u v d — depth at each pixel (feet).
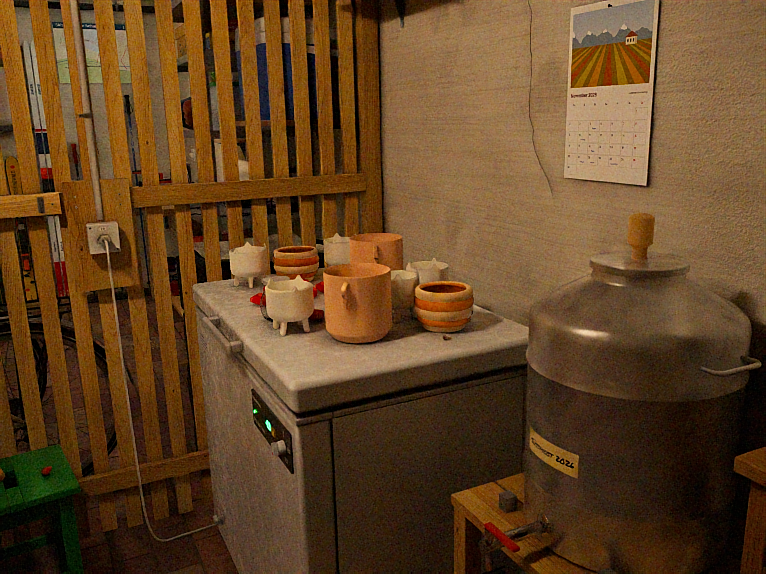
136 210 17.875
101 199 6.529
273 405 4.669
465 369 4.752
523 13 5.327
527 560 3.739
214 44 6.842
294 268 6.649
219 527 7.313
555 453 3.641
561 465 3.617
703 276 4.144
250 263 6.537
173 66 6.712
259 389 4.960
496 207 5.991
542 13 5.136
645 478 3.391
